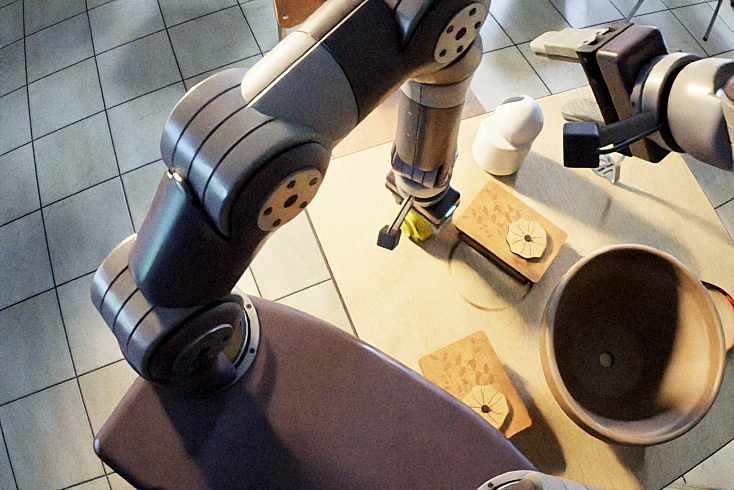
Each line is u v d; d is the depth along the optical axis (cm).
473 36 38.4
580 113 45.8
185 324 40.3
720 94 27.8
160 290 39.3
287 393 53.3
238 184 33.0
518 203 86.2
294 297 160.2
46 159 176.2
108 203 170.1
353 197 89.9
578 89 101.2
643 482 72.8
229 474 49.9
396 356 79.9
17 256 161.5
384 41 34.4
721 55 210.4
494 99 191.2
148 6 206.3
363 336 81.0
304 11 117.1
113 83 189.7
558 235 84.2
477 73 195.8
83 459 138.3
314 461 50.8
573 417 66.1
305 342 55.4
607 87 37.5
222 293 41.1
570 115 47.3
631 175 93.9
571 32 42.0
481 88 193.0
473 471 50.8
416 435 52.1
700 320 73.1
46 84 189.7
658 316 78.3
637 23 213.5
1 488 132.3
